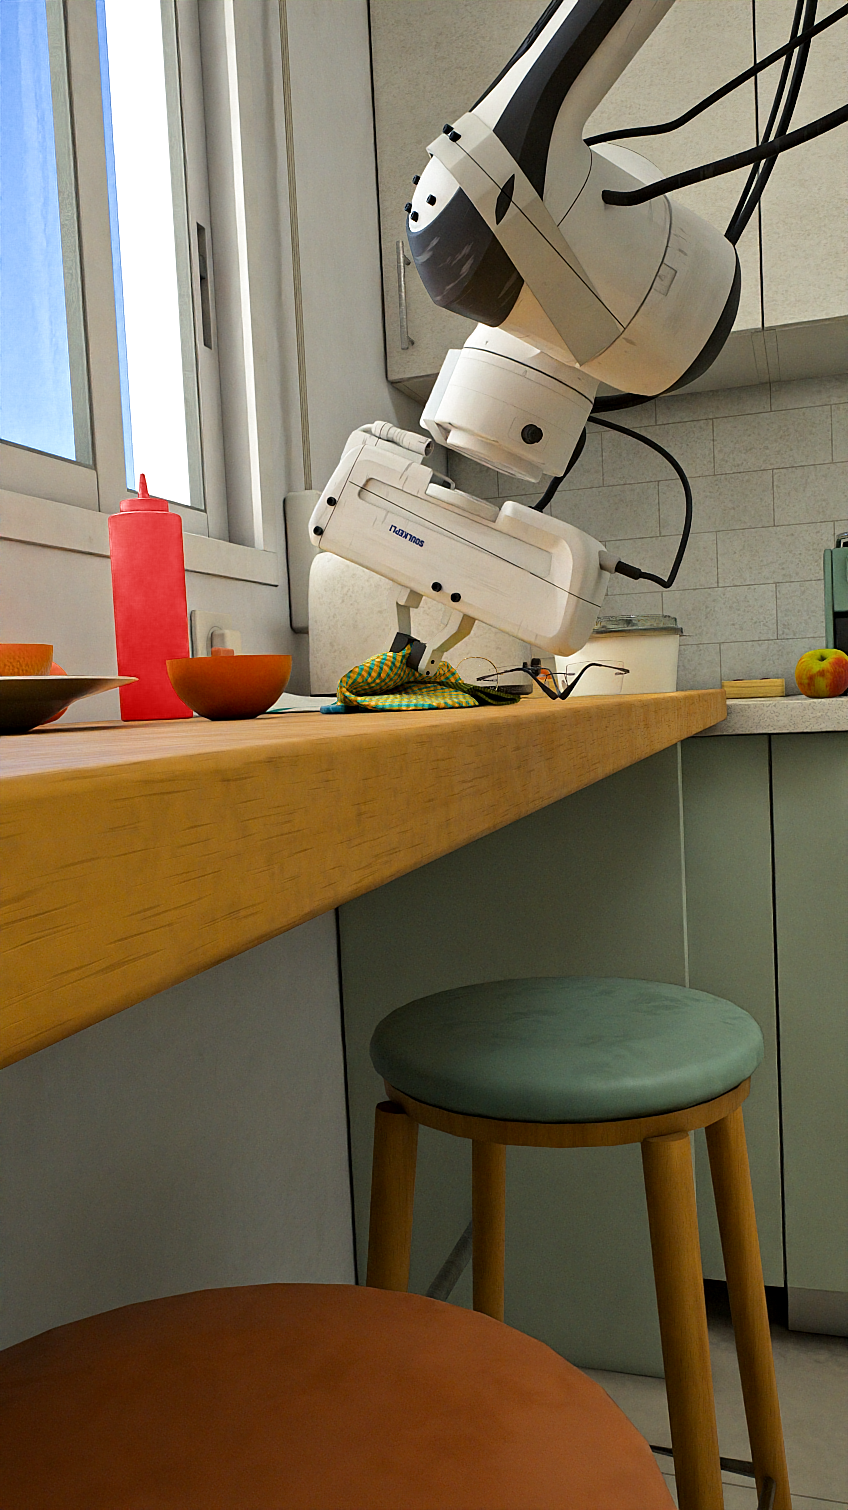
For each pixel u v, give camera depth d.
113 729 0.528
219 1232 1.322
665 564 2.125
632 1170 1.552
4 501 0.993
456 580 0.722
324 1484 0.400
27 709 0.555
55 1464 0.416
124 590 0.879
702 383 2.028
